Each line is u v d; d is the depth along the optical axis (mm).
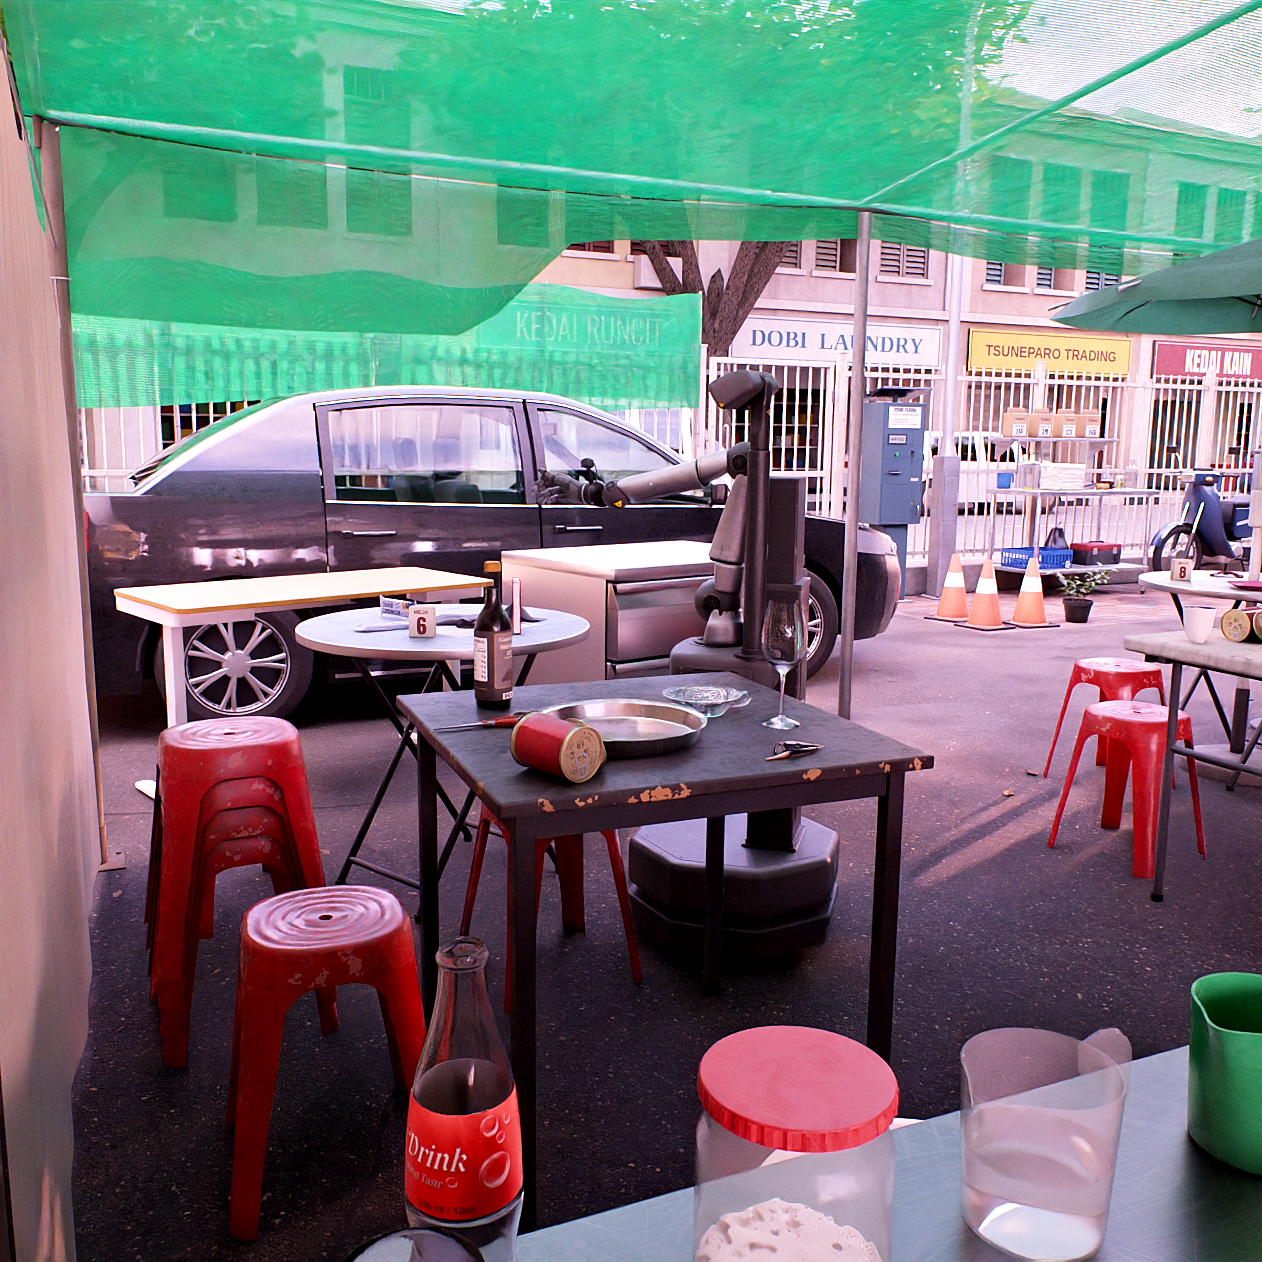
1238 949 2912
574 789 1708
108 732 4911
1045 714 5420
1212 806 4064
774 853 2827
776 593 2761
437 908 2356
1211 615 2998
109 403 6925
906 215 4206
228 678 4830
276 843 2381
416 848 3565
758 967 2784
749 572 2677
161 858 2487
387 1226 1857
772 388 2649
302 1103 2197
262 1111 1822
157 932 2543
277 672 4909
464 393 5237
